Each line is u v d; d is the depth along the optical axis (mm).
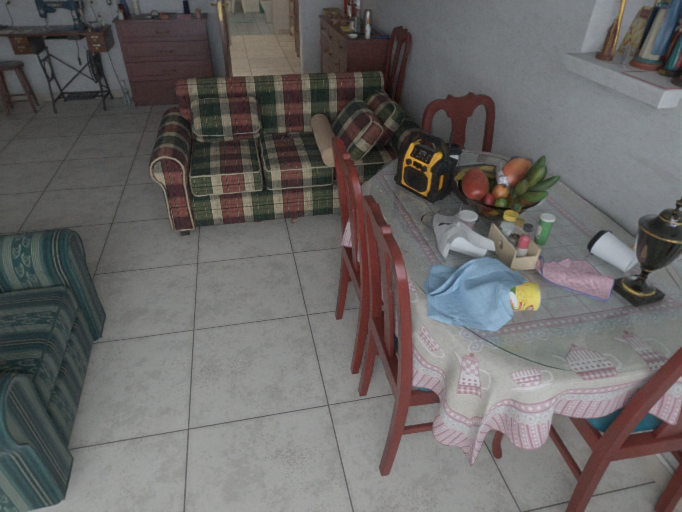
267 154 2984
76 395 1823
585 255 1551
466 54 2744
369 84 3344
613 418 1354
